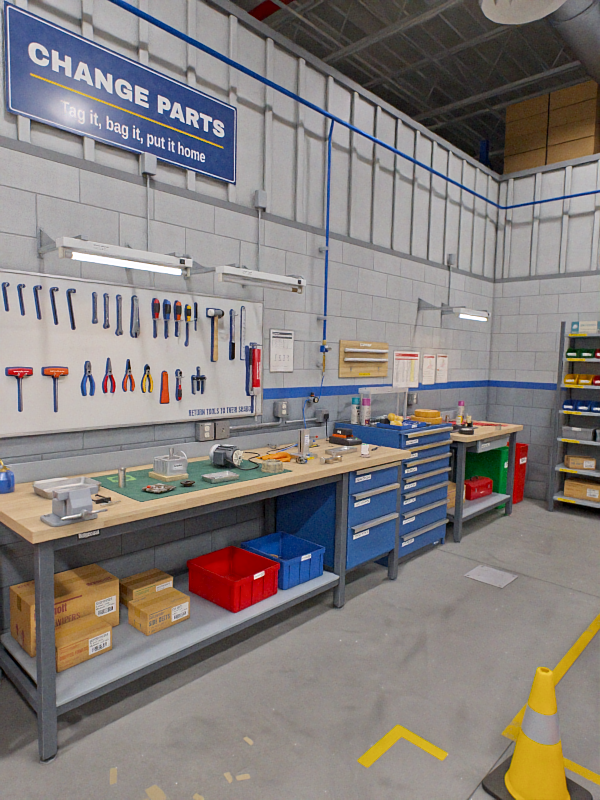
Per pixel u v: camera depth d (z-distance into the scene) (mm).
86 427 2657
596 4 4292
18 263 2386
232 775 1893
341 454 3332
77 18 2517
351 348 4180
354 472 3141
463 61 7628
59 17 2458
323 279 3893
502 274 5965
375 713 2240
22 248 2393
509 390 5944
